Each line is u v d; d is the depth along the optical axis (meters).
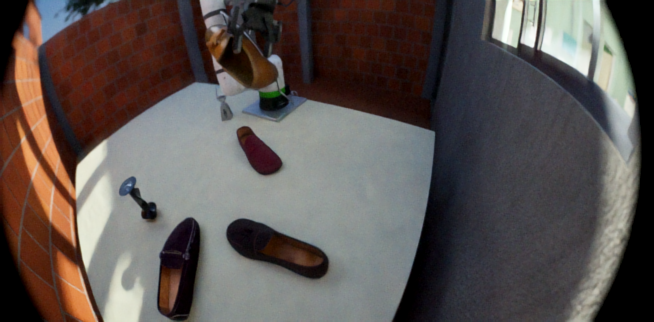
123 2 1.191
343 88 3.028
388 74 2.837
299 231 0.473
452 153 0.968
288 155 0.700
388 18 2.302
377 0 2.201
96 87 1.342
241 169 0.653
